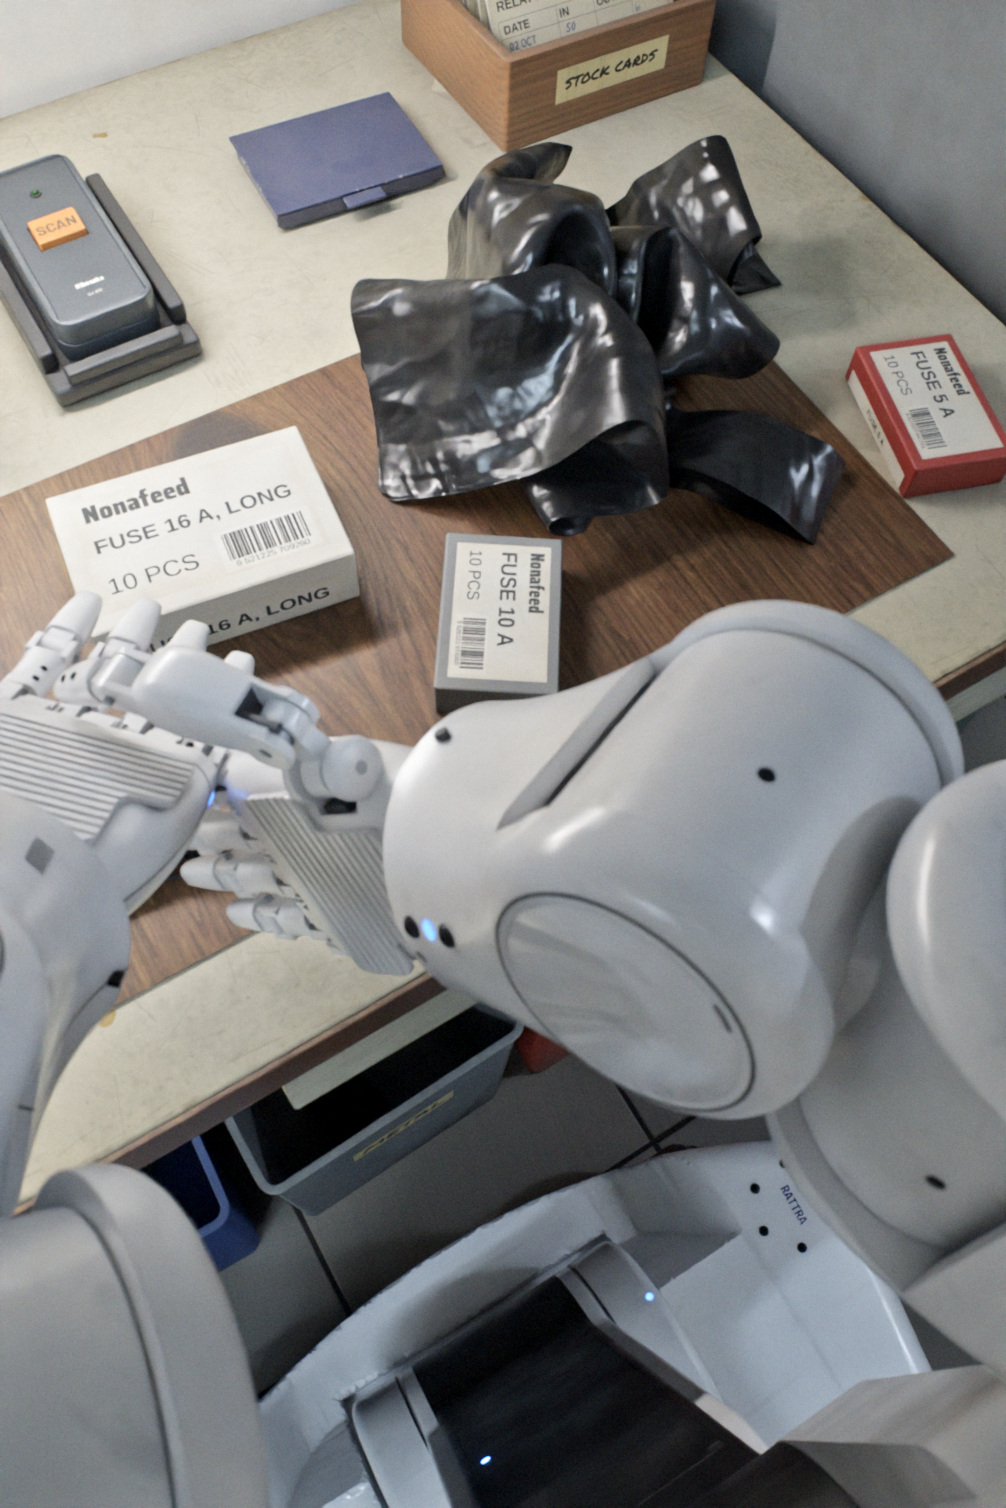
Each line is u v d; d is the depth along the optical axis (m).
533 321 0.548
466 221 0.653
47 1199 0.210
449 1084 1.021
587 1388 0.621
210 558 0.540
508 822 0.262
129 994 0.482
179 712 0.322
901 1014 0.230
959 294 0.690
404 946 0.363
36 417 0.623
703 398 0.643
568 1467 0.536
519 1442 0.598
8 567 0.577
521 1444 0.594
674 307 0.600
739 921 0.216
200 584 0.533
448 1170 1.215
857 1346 0.810
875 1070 0.241
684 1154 0.874
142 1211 0.185
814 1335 0.812
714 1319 0.816
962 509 0.615
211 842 0.425
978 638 0.578
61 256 0.624
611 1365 0.635
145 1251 0.178
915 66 0.687
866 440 0.635
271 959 0.492
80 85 0.760
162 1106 0.463
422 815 0.292
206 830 0.423
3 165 0.716
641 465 0.555
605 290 0.582
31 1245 0.182
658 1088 0.254
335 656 0.560
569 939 0.238
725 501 0.600
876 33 0.701
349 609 0.572
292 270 0.680
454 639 0.540
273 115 0.745
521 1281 0.874
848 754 0.248
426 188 0.717
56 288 0.613
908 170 0.730
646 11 0.710
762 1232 0.841
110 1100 0.464
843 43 0.727
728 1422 0.514
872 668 0.261
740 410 0.640
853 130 0.754
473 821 0.272
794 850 0.231
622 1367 0.623
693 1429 0.505
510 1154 1.224
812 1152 0.266
